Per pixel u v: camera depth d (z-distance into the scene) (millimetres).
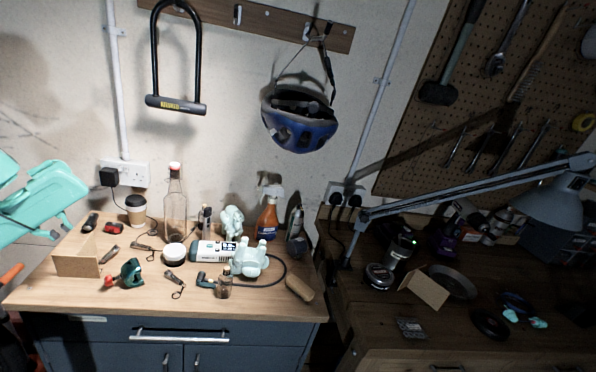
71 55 750
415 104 882
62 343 725
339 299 900
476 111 913
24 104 803
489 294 876
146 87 808
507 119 939
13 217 500
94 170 929
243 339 789
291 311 730
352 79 849
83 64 763
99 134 868
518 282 966
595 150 1069
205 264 821
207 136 902
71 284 675
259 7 716
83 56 753
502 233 1128
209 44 765
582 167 544
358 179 1042
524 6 752
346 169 1014
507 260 1085
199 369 852
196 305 691
